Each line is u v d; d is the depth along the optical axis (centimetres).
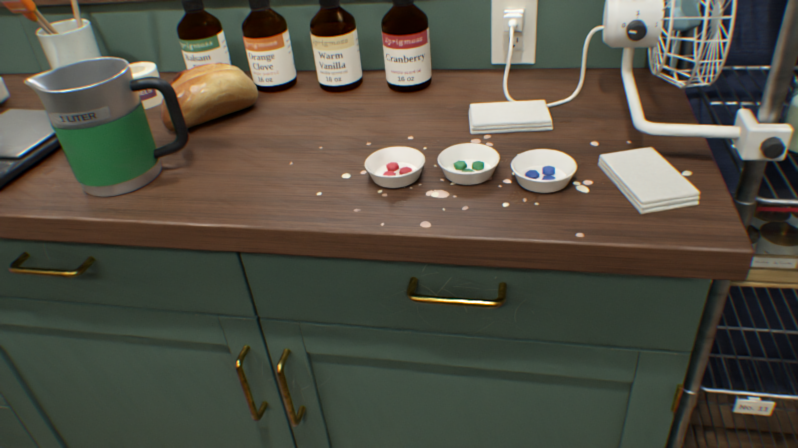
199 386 100.1
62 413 114.0
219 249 72.0
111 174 75.2
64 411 113.4
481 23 97.2
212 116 90.9
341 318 82.9
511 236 63.4
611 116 83.6
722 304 80.8
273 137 87.2
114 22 109.7
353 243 67.4
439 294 76.9
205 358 95.4
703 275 60.9
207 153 84.9
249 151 84.3
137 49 112.0
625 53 83.3
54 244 85.6
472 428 92.5
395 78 94.9
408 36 90.5
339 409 96.3
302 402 95.7
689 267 60.7
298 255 70.2
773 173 118.0
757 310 137.3
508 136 81.4
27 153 84.8
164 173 81.1
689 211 64.3
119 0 105.7
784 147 63.9
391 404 93.0
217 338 90.6
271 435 102.9
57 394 110.4
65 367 104.7
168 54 111.4
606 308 73.0
